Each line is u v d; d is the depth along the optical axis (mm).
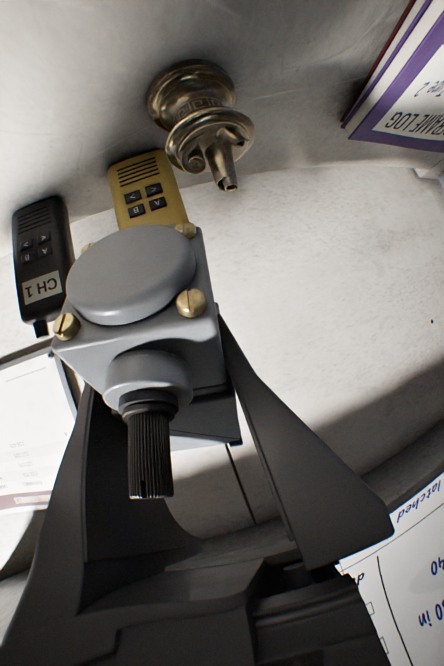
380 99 129
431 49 106
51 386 270
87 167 177
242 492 298
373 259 334
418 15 102
